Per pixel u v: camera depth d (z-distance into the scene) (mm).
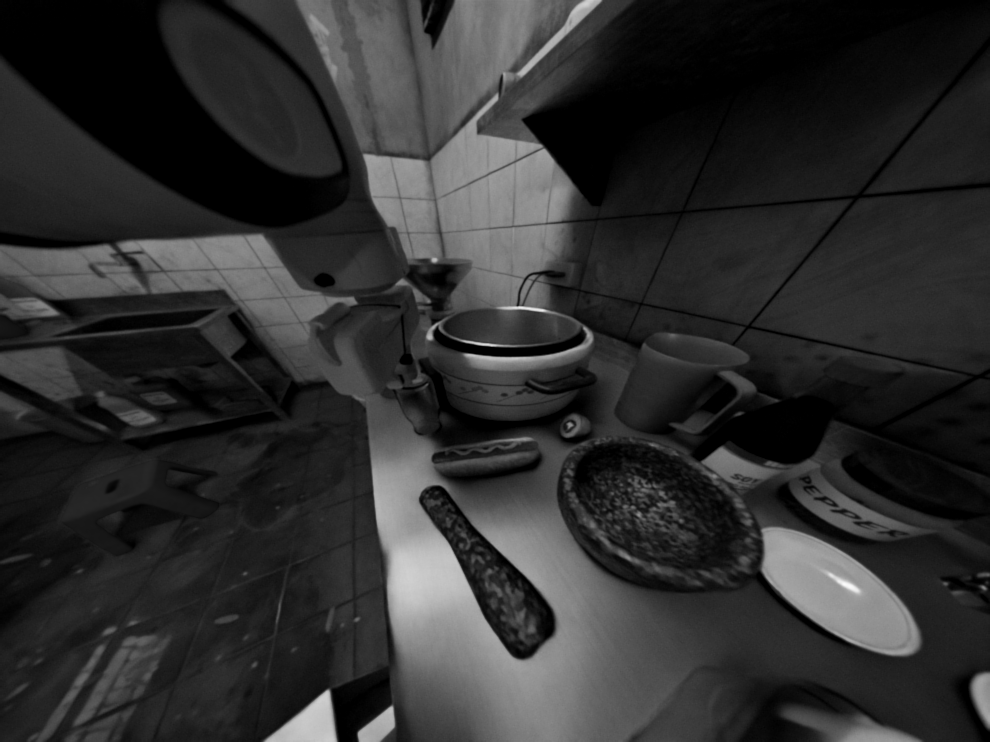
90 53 60
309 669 618
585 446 273
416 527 281
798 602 217
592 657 193
